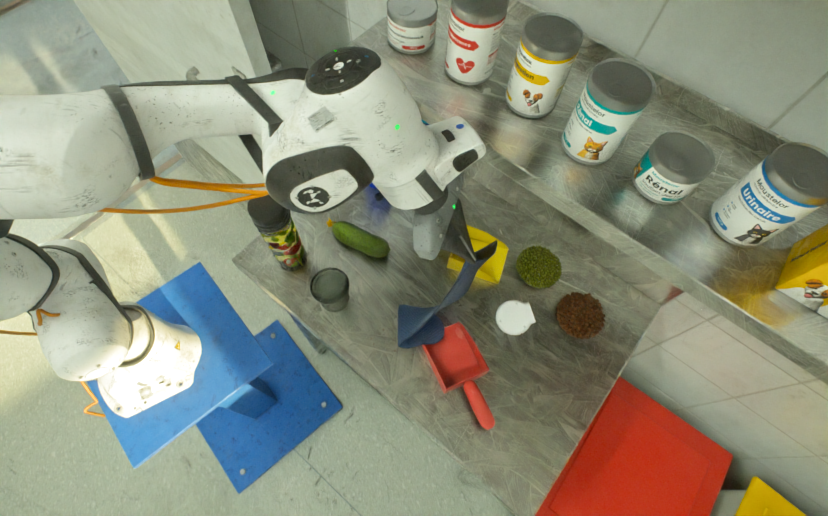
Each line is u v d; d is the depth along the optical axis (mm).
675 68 617
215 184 527
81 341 661
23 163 363
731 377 1013
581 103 530
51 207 393
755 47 539
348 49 413
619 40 641
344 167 431
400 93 420
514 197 1045
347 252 1006
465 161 506
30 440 1612
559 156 590
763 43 531
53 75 2384
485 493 1585
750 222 500
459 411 865
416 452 1636
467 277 790
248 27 825
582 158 576
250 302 1866
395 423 1677
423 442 1651
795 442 1027
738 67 566
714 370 1036
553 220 1010
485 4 557
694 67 600
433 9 628
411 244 1021
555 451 839
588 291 984
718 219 536
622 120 508
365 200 1068
